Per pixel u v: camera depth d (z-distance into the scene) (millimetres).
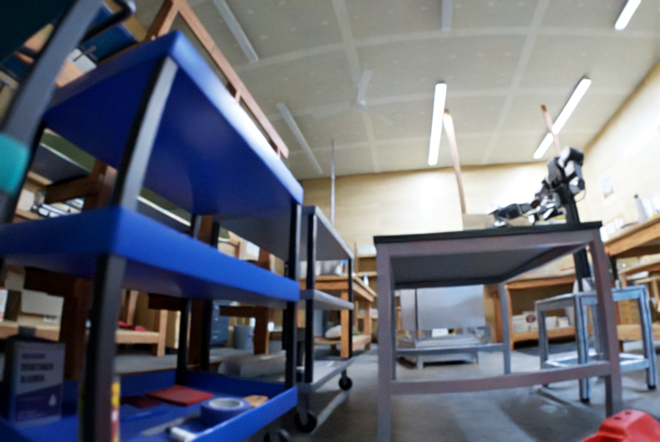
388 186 6791
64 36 233
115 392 346
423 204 6468
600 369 730
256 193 945
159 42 429
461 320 2506
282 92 4475
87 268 454
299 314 3003
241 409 605
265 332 1805
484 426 920
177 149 688
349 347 1795
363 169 6843
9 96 1648
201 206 1051
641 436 433
